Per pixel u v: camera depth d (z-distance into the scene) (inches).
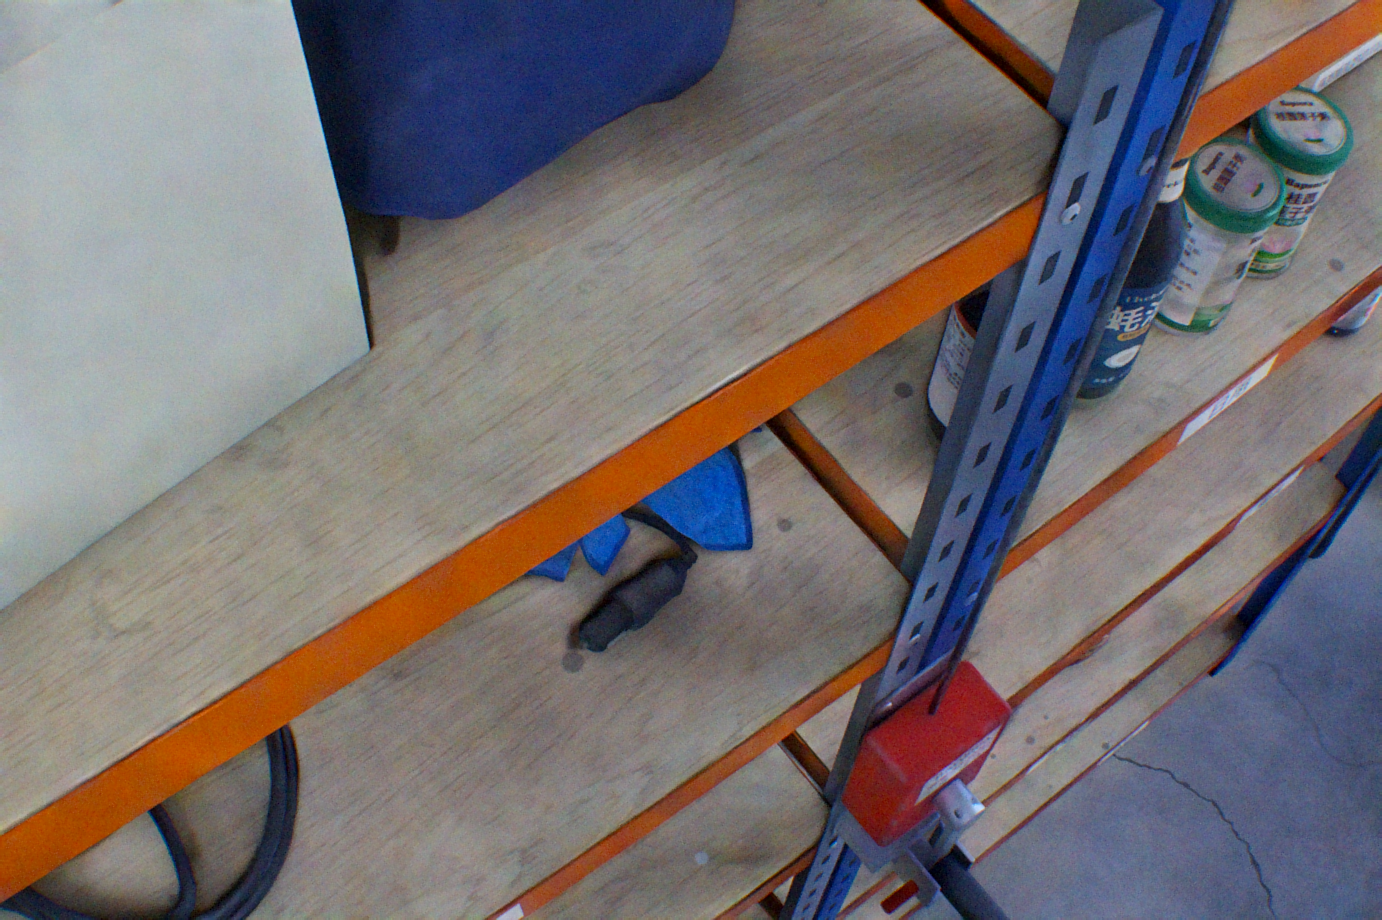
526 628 37.59
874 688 44.11
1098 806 90.11
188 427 20.44
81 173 16.15
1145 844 88.95
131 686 19.58
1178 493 58.86
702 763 36.05
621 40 22.01
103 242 17.07
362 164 21.98
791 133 24.87
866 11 26.43
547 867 34.60
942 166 24.66
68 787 18.84
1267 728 92.97
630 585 37.22
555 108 22.56
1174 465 59.50
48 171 15.77
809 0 26.50
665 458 22.74
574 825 35.14
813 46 25.92
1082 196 25.31
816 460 41.15
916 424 41.03
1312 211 42.02
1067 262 27.02
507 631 37.53
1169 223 35.87
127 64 15.66
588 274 23.24
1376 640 96.32
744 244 23.66
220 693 19.65
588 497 22.07
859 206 24.15
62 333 17.51
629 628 37.18
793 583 38.52
